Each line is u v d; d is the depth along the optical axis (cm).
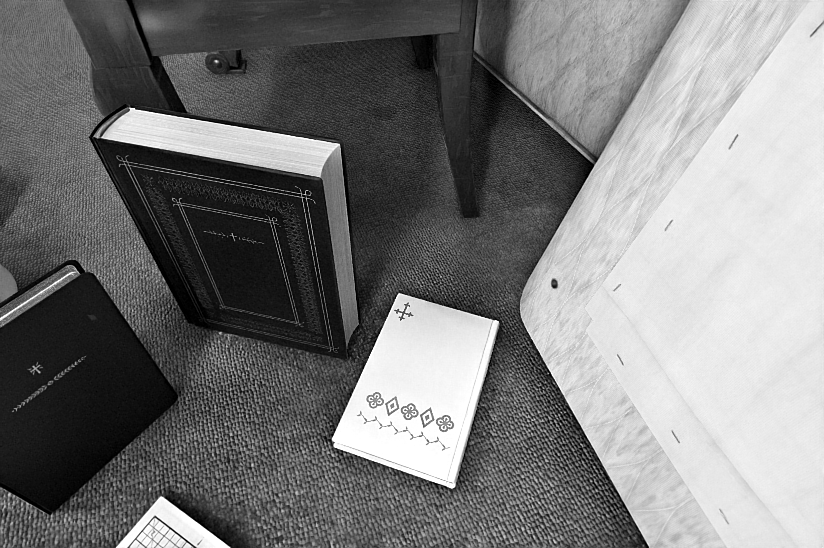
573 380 54.8
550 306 57.6
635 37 74.8
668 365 43.8
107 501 53.7
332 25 55.7
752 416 37.5
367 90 106.7
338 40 57.1
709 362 40.4
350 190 86.2
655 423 45.4
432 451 55.8
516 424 60.1
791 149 33.8
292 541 51.6
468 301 71.6
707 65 38.6
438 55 61.1
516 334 68.2
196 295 62.0
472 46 60.8
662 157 42.8
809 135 32.8
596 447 52.3
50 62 111.4
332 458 57.1
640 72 74.3
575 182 88.8
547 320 58.2
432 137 96.4
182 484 54.9
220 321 65.4
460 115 67.6
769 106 34.8
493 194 86.3
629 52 75.8
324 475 55.8
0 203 82.5
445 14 57.3
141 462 56.3
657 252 44.0
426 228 80.8
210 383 62.7
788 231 34.6
